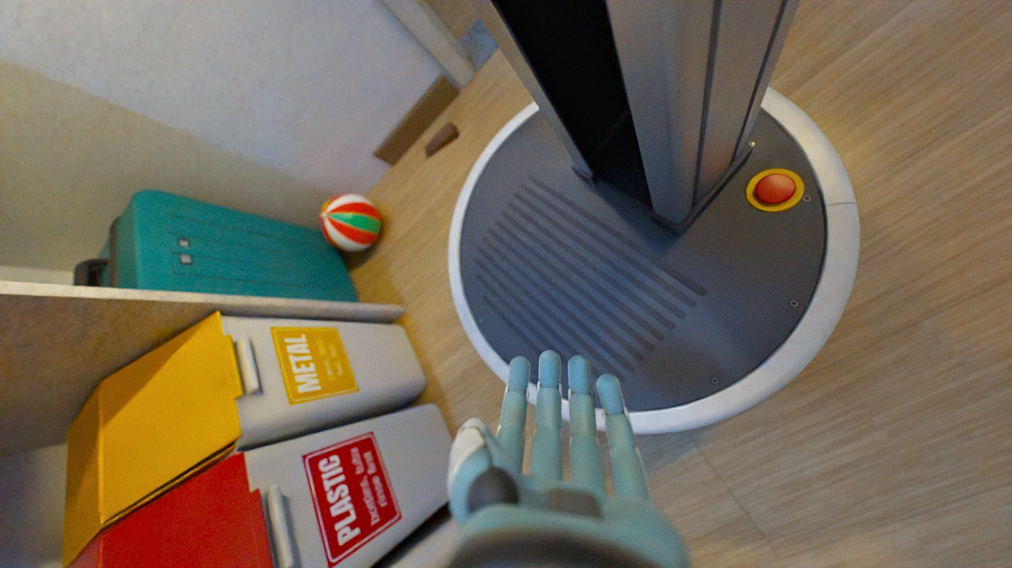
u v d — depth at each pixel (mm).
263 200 967
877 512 467
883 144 520
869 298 502
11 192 676
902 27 529
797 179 362
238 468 466
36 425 594
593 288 455
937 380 458
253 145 832
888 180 511
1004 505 416
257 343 596
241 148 824
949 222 474
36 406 558
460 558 60
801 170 363
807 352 339
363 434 641
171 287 641
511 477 111
